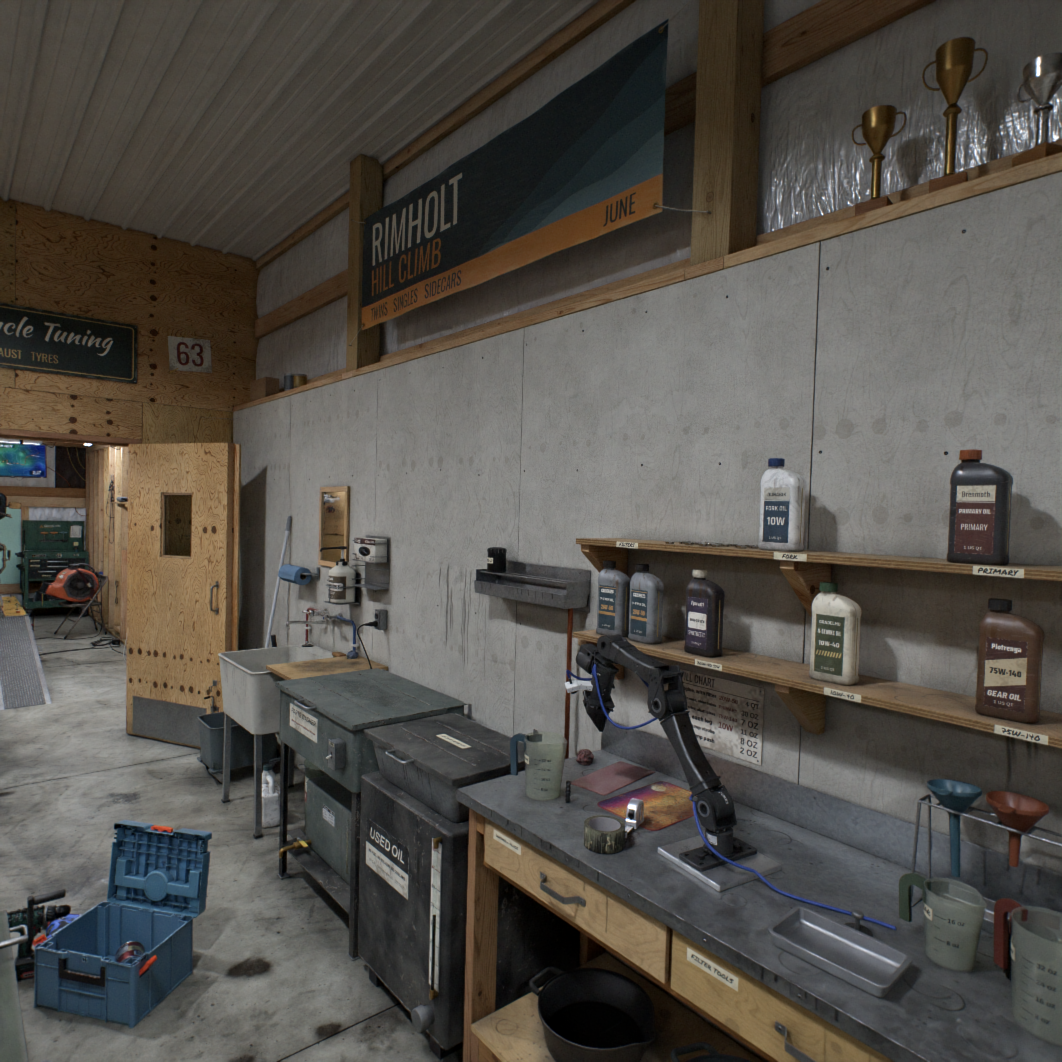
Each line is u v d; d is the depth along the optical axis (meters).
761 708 1.960
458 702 2.960
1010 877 1.500
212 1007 2.397
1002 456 1.517
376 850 2.473
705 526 2.110
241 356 5.614
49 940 2.412
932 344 1.625
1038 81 1.485
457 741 2.461
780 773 1.920
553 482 2.638
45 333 4.781
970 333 1.565
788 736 1.902
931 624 1.627
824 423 1.825
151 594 5.029
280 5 2.771
